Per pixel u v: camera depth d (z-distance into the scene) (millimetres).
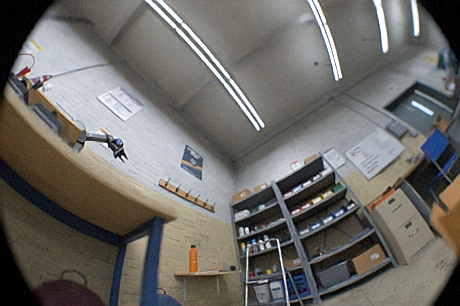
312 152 2398
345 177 1728
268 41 2058
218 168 2843
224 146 3762
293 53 2250
